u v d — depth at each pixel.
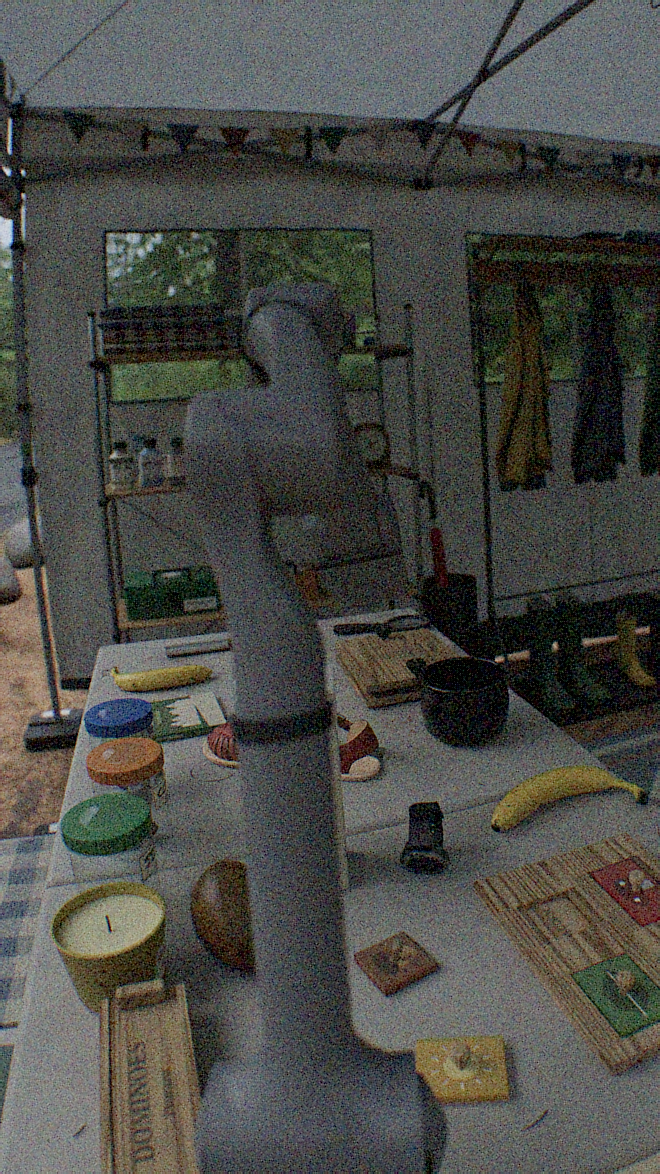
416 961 0.527
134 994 0.445
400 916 0.595
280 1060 0.289
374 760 0.875
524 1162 0.351
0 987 0.789
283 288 0.547
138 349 2.114
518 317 2.685
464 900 0.613
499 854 0.682
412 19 2.274
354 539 0.668
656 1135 0.360
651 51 2.616
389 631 1.242
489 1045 0.437
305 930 0.301
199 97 2.485
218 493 0.329
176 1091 0.376
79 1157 0.346
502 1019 0.470
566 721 2.434
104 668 1.221
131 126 2.397
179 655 1.281
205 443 0.328
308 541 0.668
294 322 0.386
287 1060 0.288
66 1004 0.476
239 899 0.534
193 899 0.541
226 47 2.277
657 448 2.918
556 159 2.949
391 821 0.755
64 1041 0.439
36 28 1.910
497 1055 0.428
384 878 0.651
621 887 0.595
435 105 2.757
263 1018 0.300
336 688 1.128
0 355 26.089
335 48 2.350
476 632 2.650
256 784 0.315
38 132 2.373
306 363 0.358
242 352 0.418
